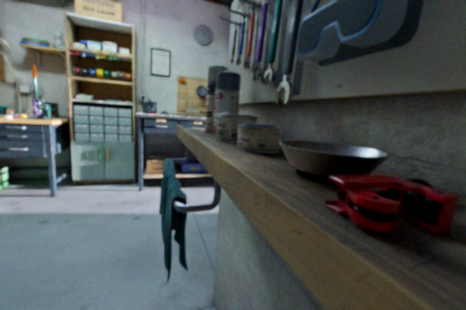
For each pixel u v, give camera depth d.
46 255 1.379
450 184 0.231
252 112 0.701
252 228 0.692
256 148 0.370
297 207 0.130
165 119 2.495
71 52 2.406
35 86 2.138
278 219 0.143
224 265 0.960
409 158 0.268
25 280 1.177
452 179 0.230
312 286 0.112
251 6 0.666
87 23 2.462
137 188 2.638
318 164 0.210
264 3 0.546
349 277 0.091
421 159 0.256
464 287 0.088
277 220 0.144
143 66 2.829
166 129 2.518
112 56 2.560
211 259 1.456
